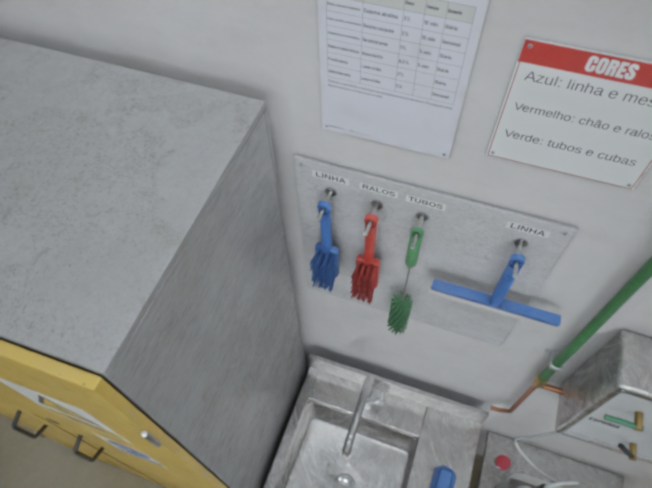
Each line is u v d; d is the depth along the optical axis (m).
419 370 1.577
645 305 0.961
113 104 0.803
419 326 1.339
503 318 1.152
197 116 0.787
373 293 1.153
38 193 0.714
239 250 0.873
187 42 0.814
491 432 1.802
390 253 1.092
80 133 0.772
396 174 0.900
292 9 0.702
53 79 0.834
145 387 0.685
